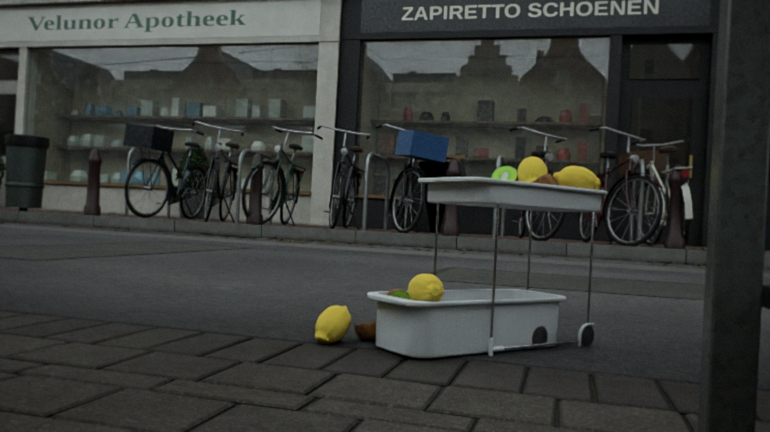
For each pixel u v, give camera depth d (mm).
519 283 2930
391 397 939
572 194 1388
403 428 799
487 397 965
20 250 3318
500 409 906
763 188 599
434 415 865
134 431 742
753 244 600
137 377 973
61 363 1039
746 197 602
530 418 873
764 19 600
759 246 599
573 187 1383
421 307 1196
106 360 1069
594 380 1123
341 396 928
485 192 1255
